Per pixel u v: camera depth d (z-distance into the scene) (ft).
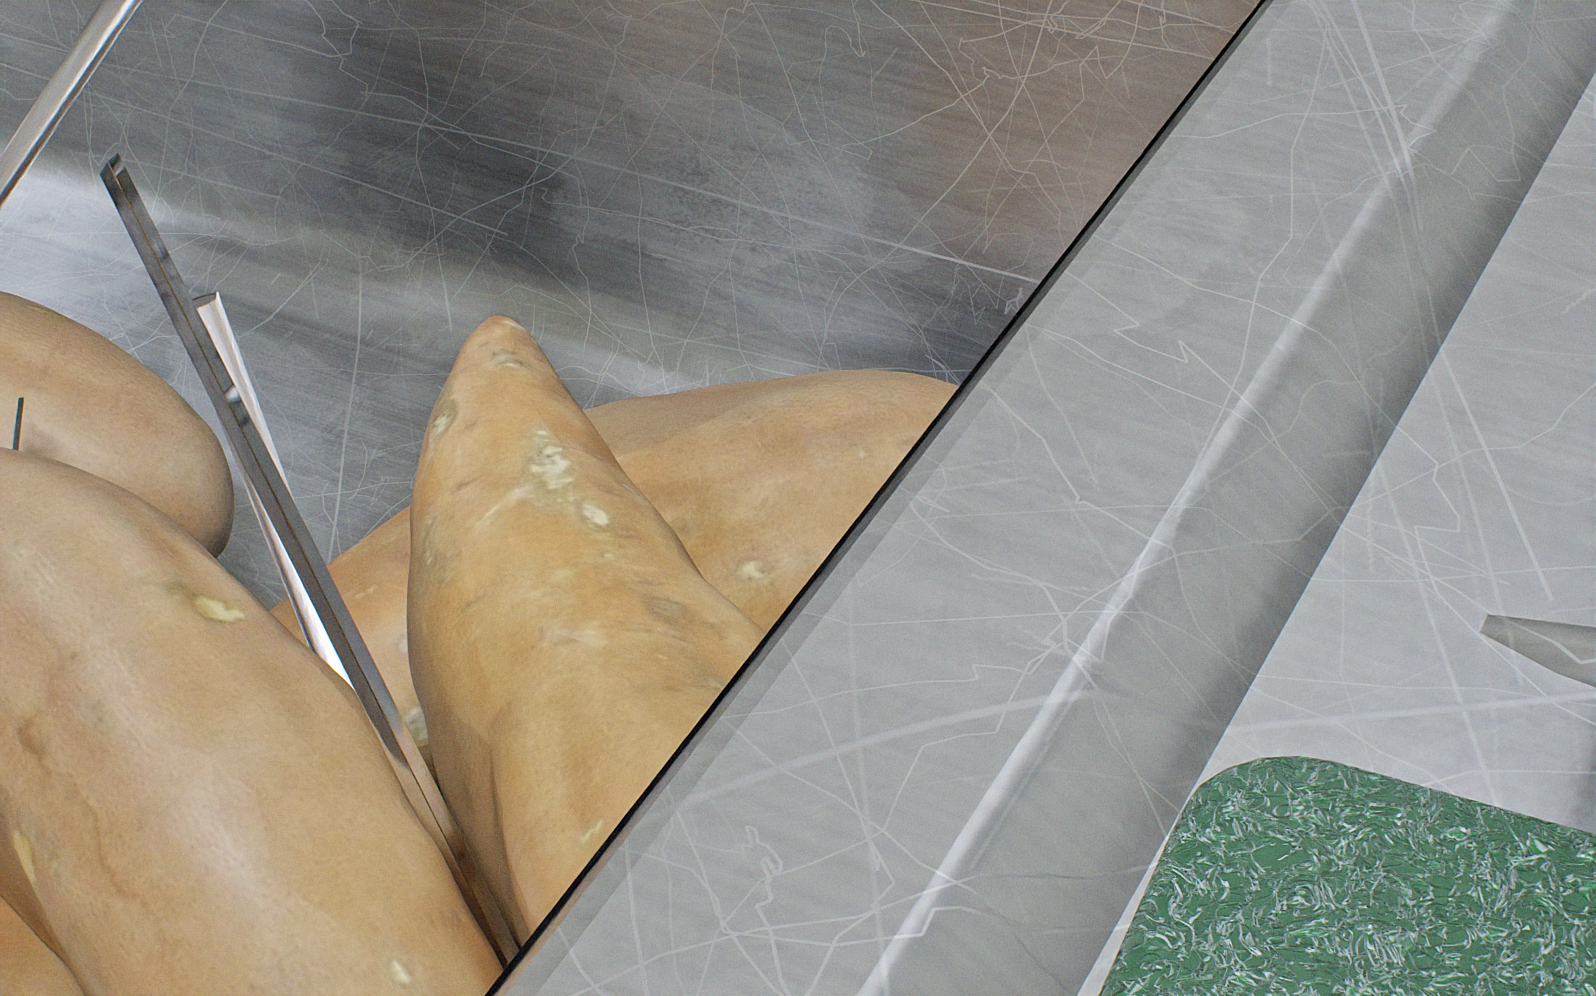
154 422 1.631
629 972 0.632
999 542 0.753
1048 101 1.626
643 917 0.646
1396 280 0.864
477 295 1.902
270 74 1.908
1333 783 0.552
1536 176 0.936
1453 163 0.914
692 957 0.636
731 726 0.697
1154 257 0.861
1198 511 0.764
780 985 0.629
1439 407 0.834
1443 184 0.904
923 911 0.647
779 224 1.768
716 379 1.835
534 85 1.803
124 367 1.644
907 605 0.732
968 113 1.656
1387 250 0.870
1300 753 0.717
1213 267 0.857
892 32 1.652
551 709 1.211
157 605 1.202
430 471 1.408
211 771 1.149
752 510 1.535
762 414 1.560
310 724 1.187
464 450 1.401
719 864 0.659
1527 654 0.746
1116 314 0.837
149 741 1.157
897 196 1.713
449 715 1.291
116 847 1.150
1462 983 0.511
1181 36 1.562
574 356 1.868
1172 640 0.731
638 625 1.254
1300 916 0.524
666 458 1.531
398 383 1.869
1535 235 0.908
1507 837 0.540
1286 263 0.858
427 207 1.905
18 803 1.182
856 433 1.564
